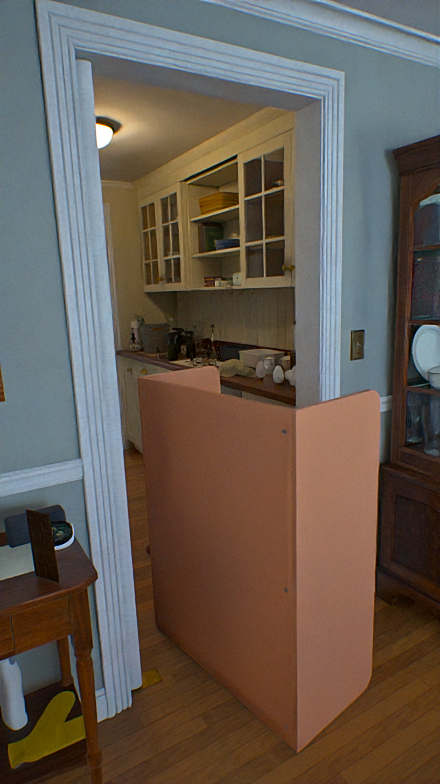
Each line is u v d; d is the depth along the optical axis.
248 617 1.593
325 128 1.725
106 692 1.644
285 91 1.635
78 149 1.330
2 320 1.314
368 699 1.702
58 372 1.411
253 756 1.512
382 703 1.684
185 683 1.802
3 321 1.316
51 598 1.087
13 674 1.329
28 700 1.450
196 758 1.512
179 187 3.497
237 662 1.684
